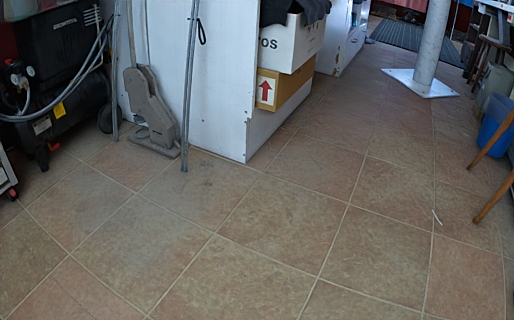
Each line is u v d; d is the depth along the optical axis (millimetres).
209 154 1124
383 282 717
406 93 1744
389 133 1328
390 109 1533
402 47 2708
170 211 888
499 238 817
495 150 1215
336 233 856
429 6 1617
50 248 713
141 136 1163
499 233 838
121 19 1001
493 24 1855
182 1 853
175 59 987
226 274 729
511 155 1192
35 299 573
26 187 894
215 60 919
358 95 1637
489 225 871
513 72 1425
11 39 917
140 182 977
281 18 791
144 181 983
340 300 678
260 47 887
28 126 825
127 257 737
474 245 802
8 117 764
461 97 1837
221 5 807
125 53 1083
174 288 682
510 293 632
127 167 1034
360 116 1436
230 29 838
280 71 903
